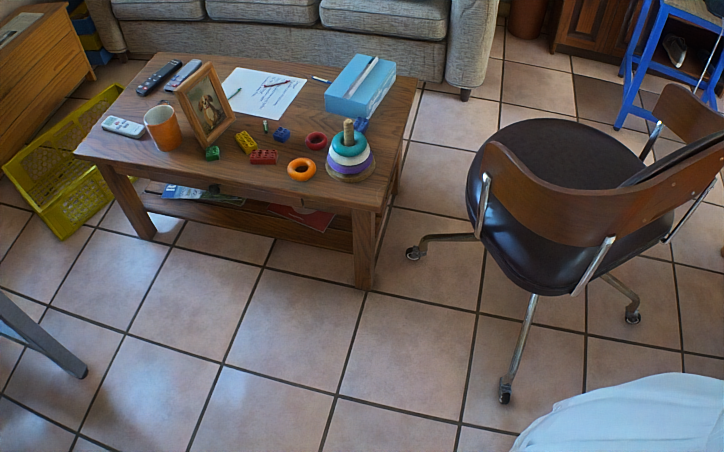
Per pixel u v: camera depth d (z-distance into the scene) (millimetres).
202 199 1502
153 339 1367
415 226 1577
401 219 1596
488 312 1382
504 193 839
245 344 1352
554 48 2131
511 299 1403
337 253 1526
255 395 1262
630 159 1044
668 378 652
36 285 1490
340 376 1289
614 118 1879
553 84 2018
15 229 1644
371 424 1206
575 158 1039
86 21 2034
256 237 1575
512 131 1114
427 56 1788
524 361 1286
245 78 1369
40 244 1595
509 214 971
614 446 549
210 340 1362
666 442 473
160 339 1367
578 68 2096
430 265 1486
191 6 1822
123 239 1592
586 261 910
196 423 1218
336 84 1234
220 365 1318
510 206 836
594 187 987
